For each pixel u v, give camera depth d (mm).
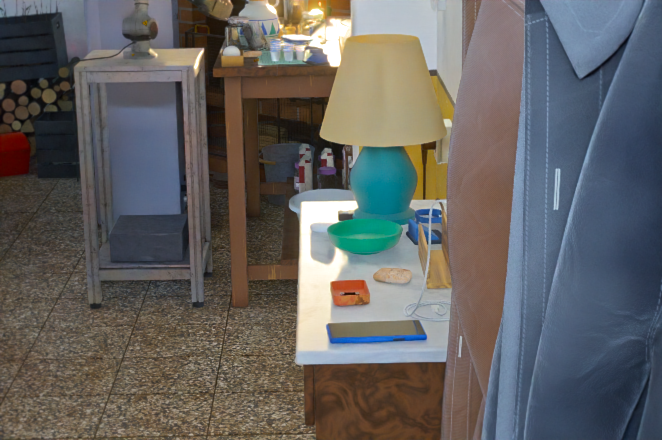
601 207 946
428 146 3147
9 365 4469
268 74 4738
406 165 2864
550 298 972
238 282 4958
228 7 5268
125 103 5892
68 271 5426
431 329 2274
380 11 3483
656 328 972
